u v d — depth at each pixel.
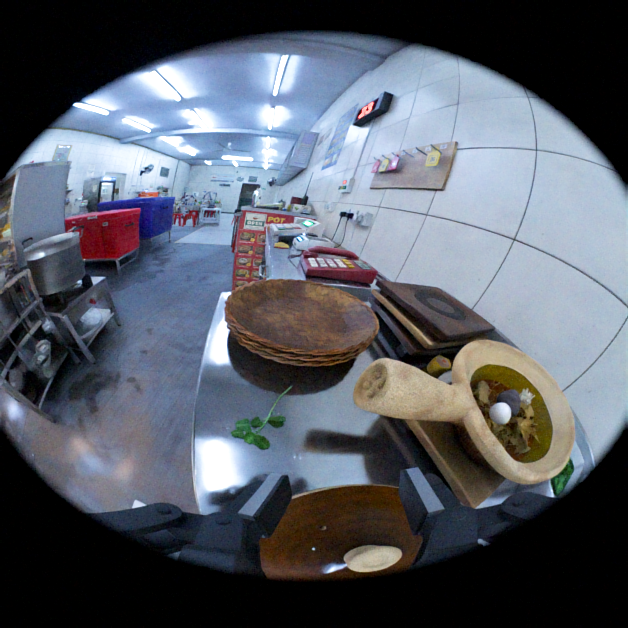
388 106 0.509
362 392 0.123
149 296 1.569
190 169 7.187
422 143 0.443
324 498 0.085
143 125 1.456
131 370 0.869
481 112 0.154
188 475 0.460
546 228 0.193
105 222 1.312
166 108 1.072
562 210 0.142
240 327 0.201
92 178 1.749
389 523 0.051
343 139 1.116
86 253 1.446
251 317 0.260
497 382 0.188
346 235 1.054
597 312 0.109
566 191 0.111
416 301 0.313
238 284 1.868
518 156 0.170
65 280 0.561
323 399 0.196
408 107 0.404
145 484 0.313
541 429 0.094
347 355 0.211
